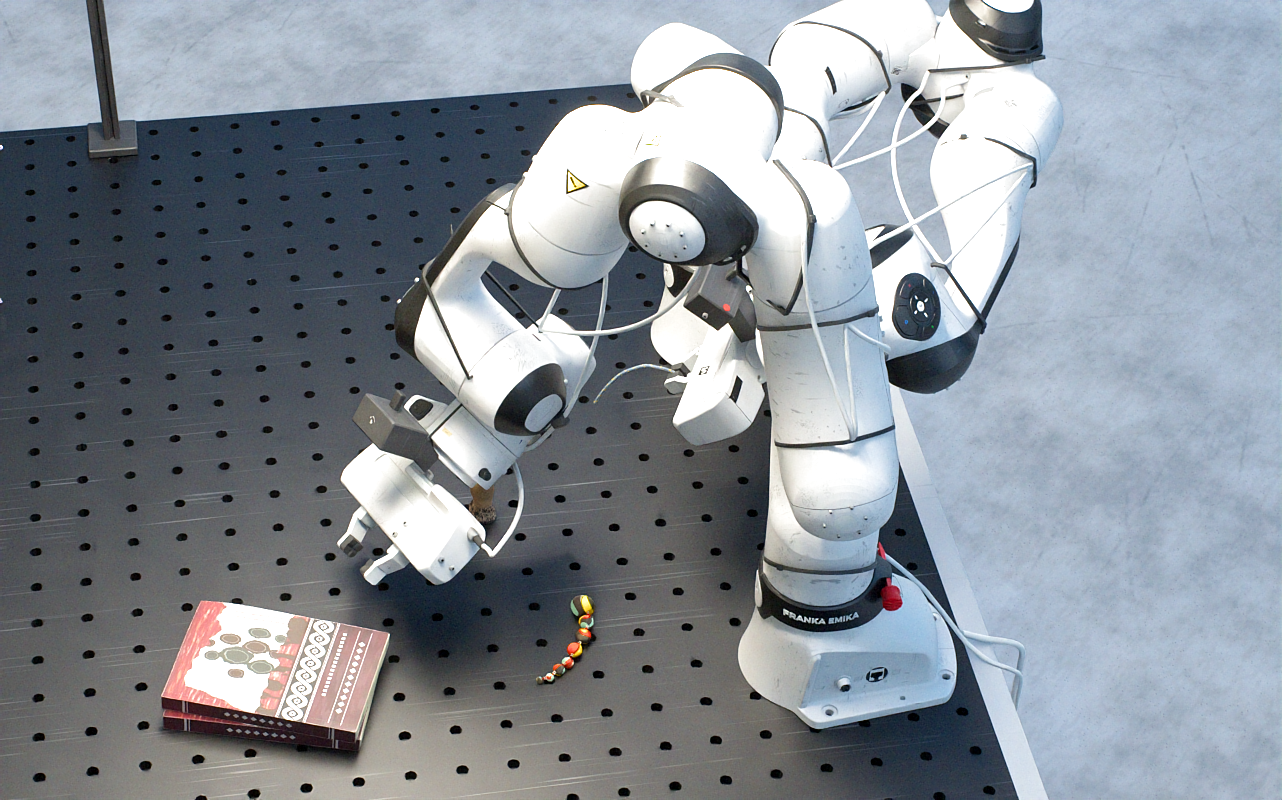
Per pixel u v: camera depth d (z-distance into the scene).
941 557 2.812
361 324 3.046
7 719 2.599
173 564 2.759
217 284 3.088
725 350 2.728
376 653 2.625
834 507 2.363
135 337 3.015
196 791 2.542
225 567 2.759
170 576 2.747
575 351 2.611
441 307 2.536
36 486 2.848
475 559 2.780
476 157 3.282
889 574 2.606
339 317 3.054
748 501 2.858
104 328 3.025
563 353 2.589
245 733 2.588
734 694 2.657
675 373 2.773
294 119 3.325
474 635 2.702
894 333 2.577
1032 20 2.877
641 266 3.140
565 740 2.605
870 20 2.883
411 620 2.714
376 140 3.300
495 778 2.567
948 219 2.830
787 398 2.369
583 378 2.584
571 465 2.889
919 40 2.922
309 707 2.574
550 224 2.322
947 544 2.826
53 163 3.243
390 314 3.061
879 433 2.372
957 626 2.736
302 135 3.302
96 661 2.658
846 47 2.853
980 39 2.874
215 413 2.928
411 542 2.597
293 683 2.594
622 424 2.940
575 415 2.948
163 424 2.913
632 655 2.690
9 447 2.877
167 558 2.765
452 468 2.623
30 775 2.549
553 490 2.860
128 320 3.036
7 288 3.069
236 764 2.568
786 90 2.762
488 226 2.412
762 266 2.282
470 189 3.236
